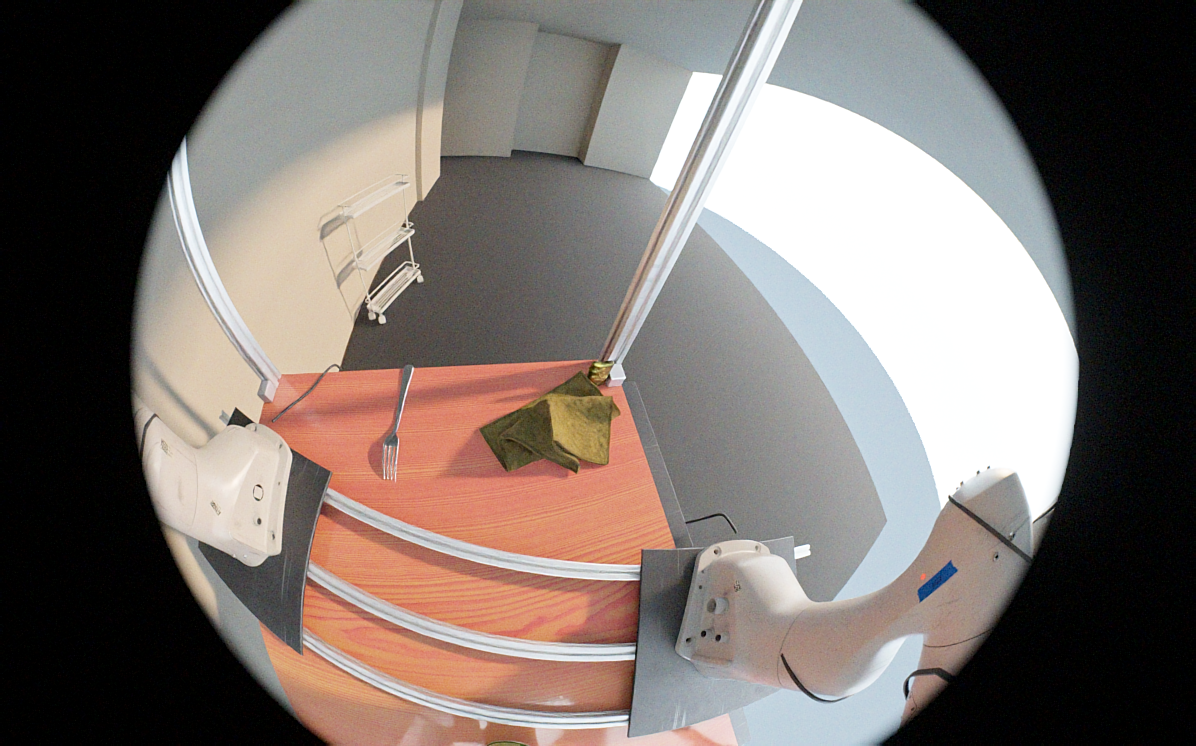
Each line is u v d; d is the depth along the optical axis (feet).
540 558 0.903
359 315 4.481
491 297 5.818
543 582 0.891
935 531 0.264
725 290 9.118
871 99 2.810
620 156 14.939
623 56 9.459
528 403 1.384
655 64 10.034
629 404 1.564
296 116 1.077
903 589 0.248
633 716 0.484
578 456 1.202
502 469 1.144
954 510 0.225
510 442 1.199
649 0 3.361
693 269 9.335
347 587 0.534
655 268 1.081
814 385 7.412
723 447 5.087
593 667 0.683
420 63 3.893
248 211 0.999
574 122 13.891
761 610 0.638
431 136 6.972
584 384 1.492
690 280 8.738
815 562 3.807
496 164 11.715
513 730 0.378
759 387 6.497
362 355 4.033
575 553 1.003
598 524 1.108
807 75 4.080
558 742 0.370
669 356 6.214
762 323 8.563
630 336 1.416
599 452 1.299
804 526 4.323
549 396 1.427
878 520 4.751
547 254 7.397
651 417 5.083
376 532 0.776
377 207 4.723
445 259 6.199
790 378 7.184
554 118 13.360
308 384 0.991
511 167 11.770
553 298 6.329
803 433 5.965
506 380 1.426
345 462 0.884
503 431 1.241
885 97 2.225
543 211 9.100
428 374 1.302
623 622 0.845
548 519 1.067
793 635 0.453
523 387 1.431
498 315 5.559
